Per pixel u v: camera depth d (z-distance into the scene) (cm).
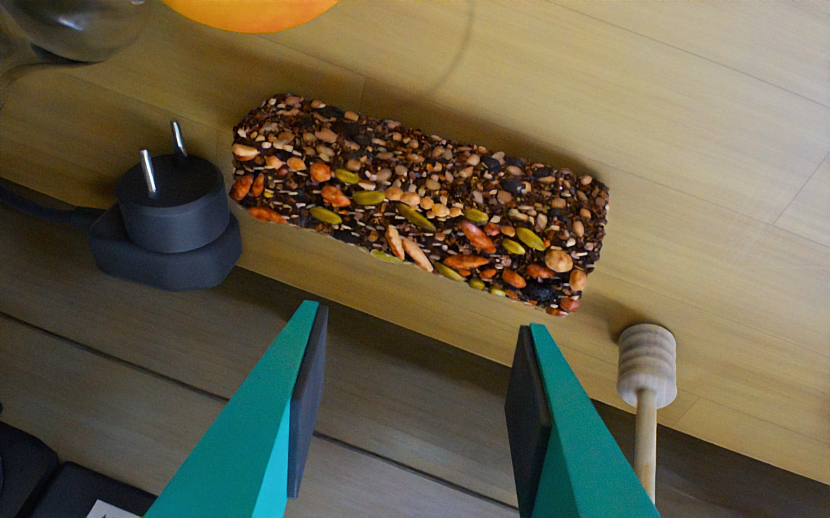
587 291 26.4
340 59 22.7
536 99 21.9
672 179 22.6
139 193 24.7
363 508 33.3
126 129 27.0
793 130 20.5
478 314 28.7
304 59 23.1
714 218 23.1
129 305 38.0
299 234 28.3
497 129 22.9
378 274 28.6
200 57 24.0
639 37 20.0
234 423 11.0
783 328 25.3
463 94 22.4
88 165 28.7
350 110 23.9
